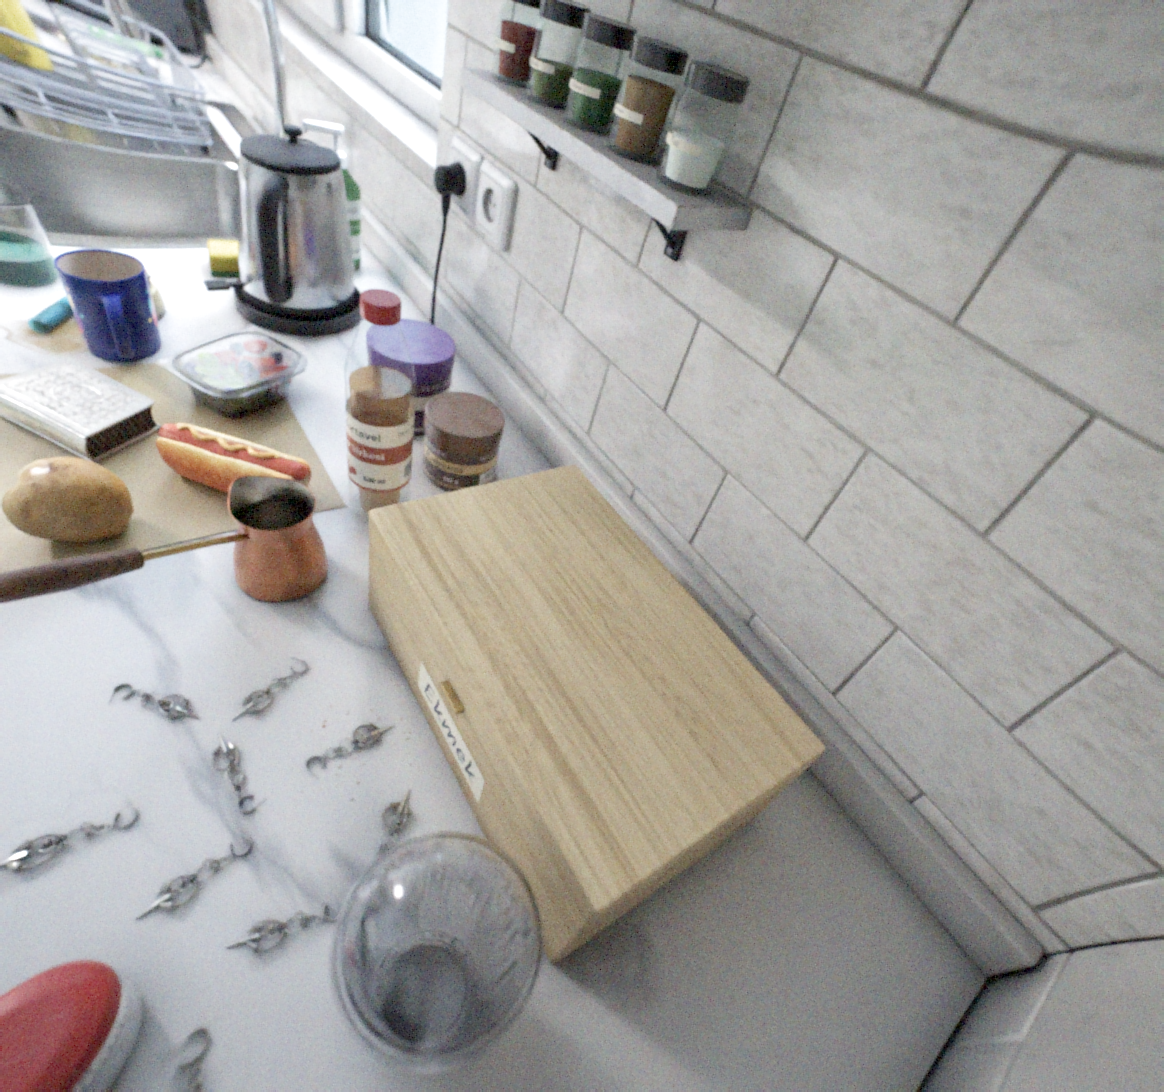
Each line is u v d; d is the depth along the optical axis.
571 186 0.688
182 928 0.396
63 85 1.246
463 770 0.479
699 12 0.508
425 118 1.075
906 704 0.516
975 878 0.495
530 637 0.463
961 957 0.499
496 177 0.779
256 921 0.407
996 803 0.474
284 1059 0.367
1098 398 0.363
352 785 0.483
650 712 0.442
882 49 0.408
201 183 1.266
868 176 0.435
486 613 0.469
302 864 0.437
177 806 0.443
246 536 0.535
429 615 0.456
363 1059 0.373
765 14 0.464
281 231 0.807
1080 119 0.344
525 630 0.466
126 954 0.384
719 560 0.646
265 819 0.452
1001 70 0.365
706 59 0.514
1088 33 0.340
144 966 0.381
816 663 0.580
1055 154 0.353
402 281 1.055
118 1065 0.349
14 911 0.390
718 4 0.492
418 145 0.979
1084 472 0.377
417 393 0.751
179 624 0.541
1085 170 0.346
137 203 1.230
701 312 0.585
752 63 0.482
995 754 0.465
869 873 0.531
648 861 0.371
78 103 1.276
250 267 0.844
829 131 0.448
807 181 0.472
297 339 0.885
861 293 0.461
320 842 0.450
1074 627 0.402
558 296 0.756
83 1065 0.318
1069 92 0.346
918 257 0.423
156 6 1.611
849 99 0.432
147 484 0.639
